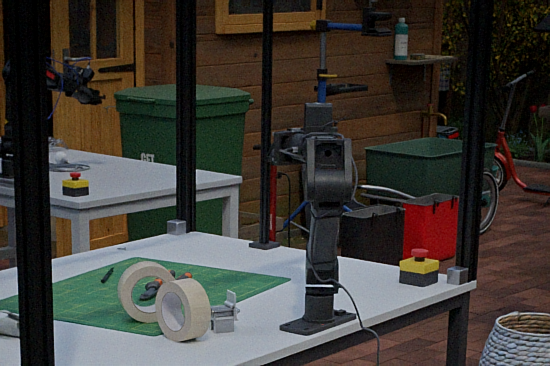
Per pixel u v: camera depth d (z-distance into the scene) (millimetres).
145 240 3685
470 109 3168
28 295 2170
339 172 2630
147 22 6872
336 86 7146
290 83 7551
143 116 6200
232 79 7184
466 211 3240
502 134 9057
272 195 6735
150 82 6946
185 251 3559
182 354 2656
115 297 3069
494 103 11007
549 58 11048
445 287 3221
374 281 3268
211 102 6145
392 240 6865
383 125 8298
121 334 2786
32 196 2104
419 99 8535
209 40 6995
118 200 4939
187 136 3706
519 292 6635
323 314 2849
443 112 11705
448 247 7278
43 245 2147
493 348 4647
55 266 3369
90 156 5858
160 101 6089
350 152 2635
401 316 3070
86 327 2833
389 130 8356
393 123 8374
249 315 2947
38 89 2077
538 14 11042
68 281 3209
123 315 2920
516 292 6638
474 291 6639
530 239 7871
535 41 10963
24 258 2149
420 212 7035
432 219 7080
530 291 6657
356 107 8055
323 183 2619
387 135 8354
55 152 5955
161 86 6429
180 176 3752
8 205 5086
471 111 3174
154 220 6329
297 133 3013
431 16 8454
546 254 7482
